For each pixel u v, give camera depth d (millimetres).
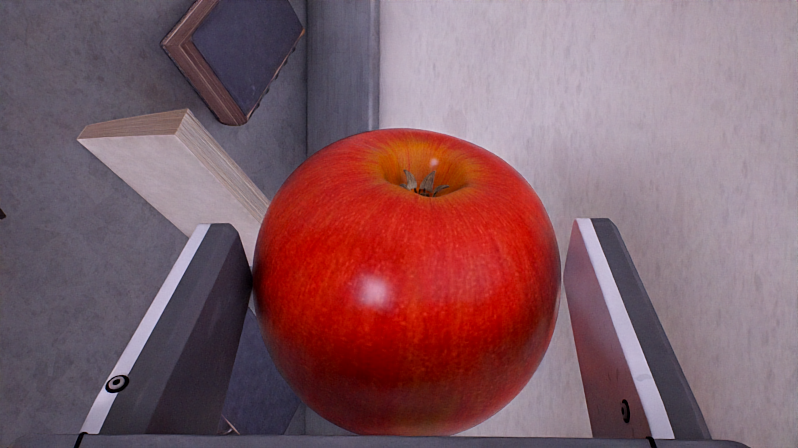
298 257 122
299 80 681
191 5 537
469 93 618
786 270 489
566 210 571
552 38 578
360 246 116
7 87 398
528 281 123
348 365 119
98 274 457
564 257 572
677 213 526
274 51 583
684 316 524
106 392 94
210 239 127
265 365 573
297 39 615
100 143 434
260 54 565
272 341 133
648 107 538
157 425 94
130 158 439
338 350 119
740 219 504
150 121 412
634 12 543
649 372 92
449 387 121
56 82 428
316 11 685
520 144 593
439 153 143
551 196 578
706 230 516
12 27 401
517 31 594
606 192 554
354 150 137
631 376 92
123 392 93
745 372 502
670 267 529
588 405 119
